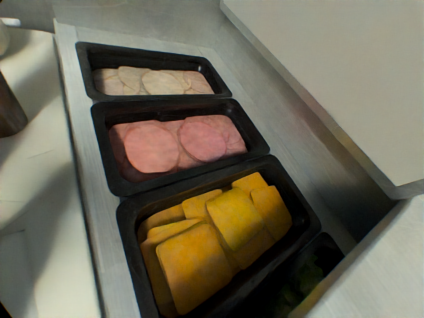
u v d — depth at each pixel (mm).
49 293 167
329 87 290
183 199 289
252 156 363
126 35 433
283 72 365
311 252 290
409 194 244
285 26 323
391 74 218
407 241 207
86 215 227
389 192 265
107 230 200
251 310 210
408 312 164
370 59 231
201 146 368
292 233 334
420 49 190
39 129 245
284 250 275
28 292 161
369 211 320
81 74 308
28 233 184
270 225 331
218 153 376
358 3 222
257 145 412
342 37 250
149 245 240
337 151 344
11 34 316
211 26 519
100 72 387
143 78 415
